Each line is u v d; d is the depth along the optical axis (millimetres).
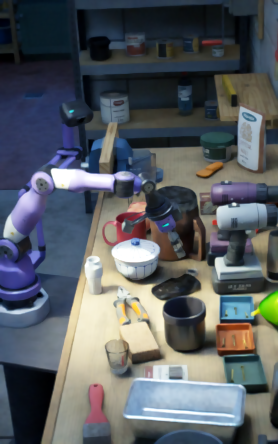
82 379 1603
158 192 2009
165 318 1650
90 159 2497
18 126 5868
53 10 7403
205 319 1783
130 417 1394
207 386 1469
